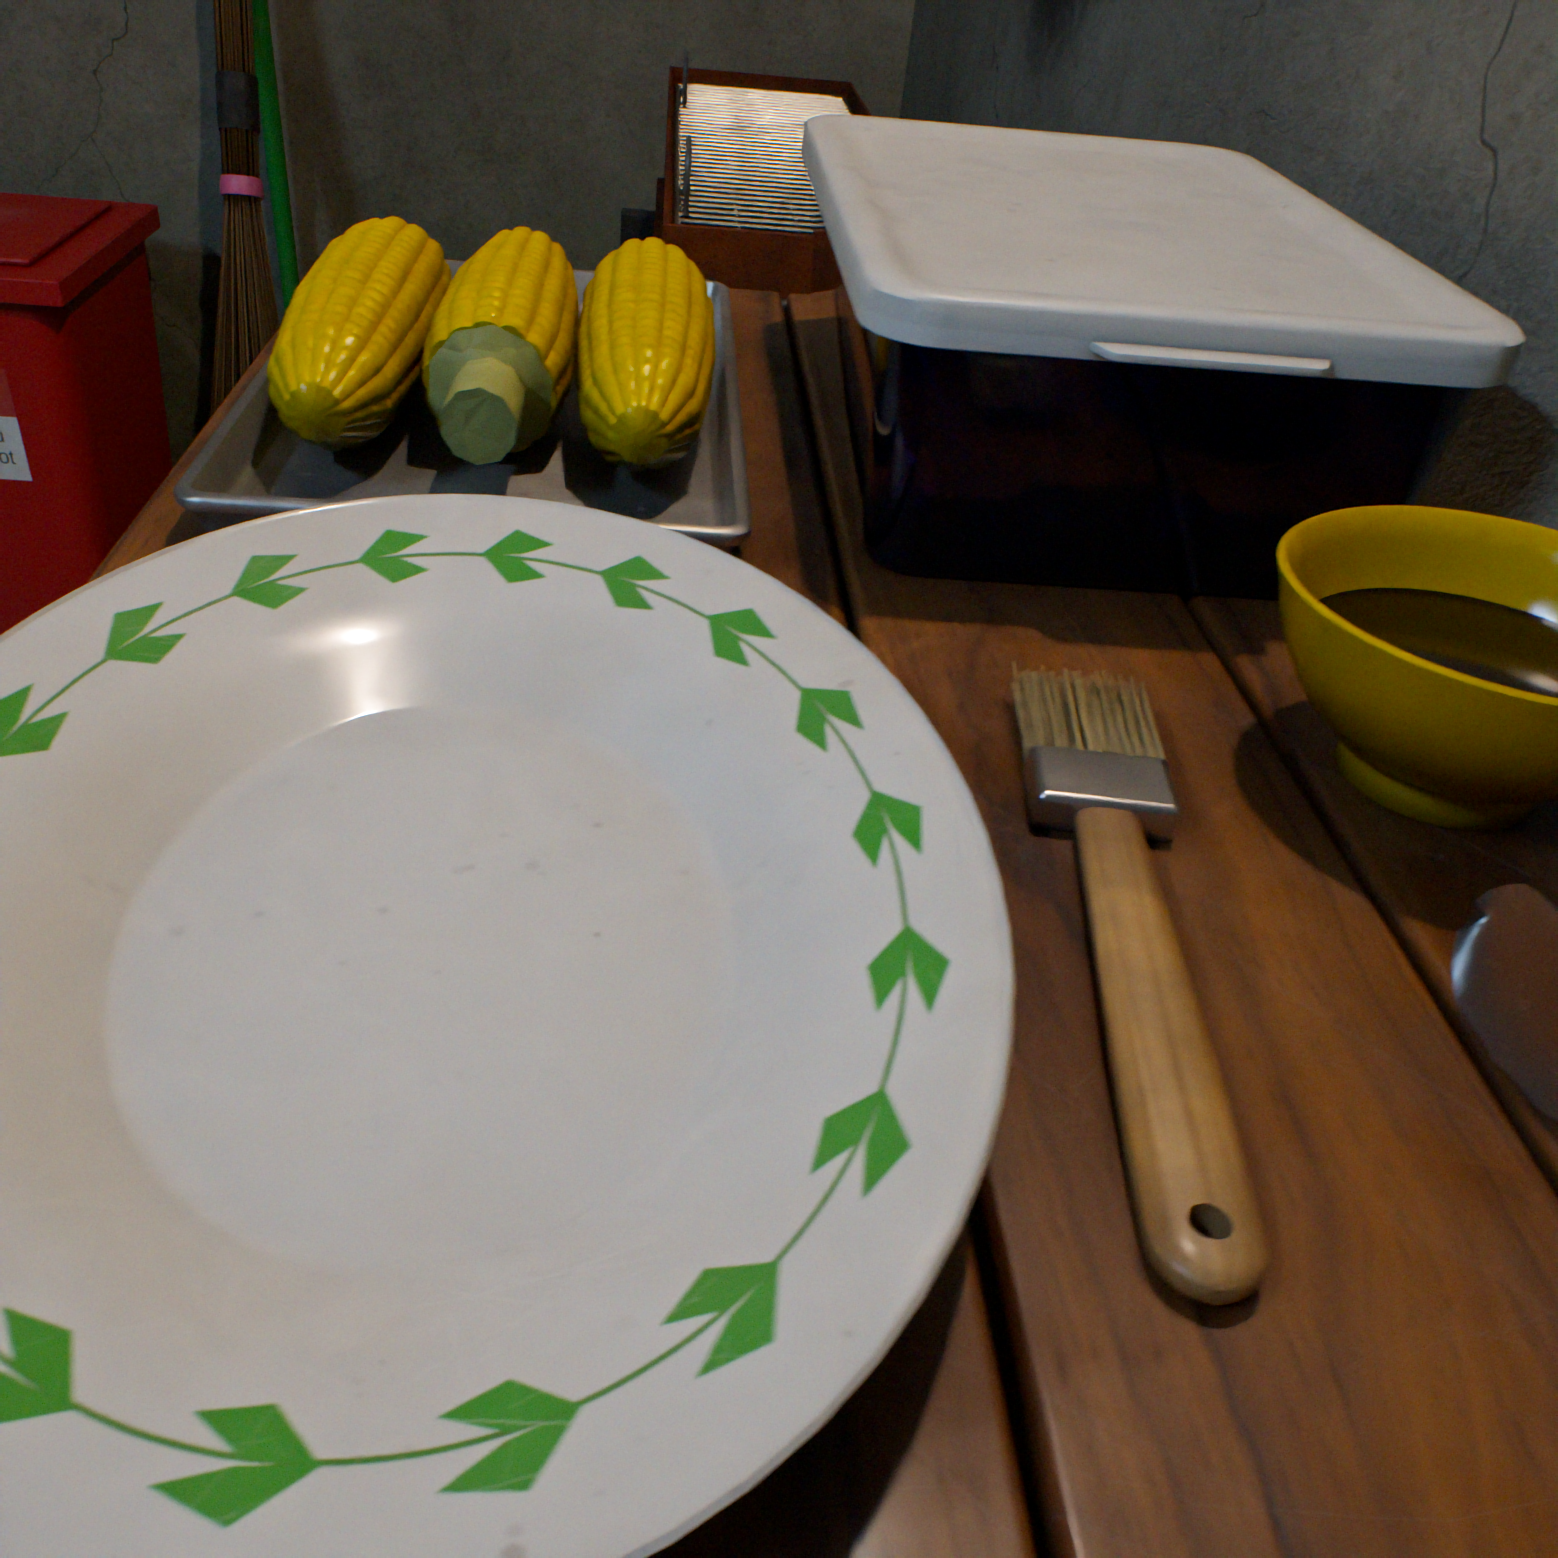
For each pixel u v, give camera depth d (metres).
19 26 1.619
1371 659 0.312
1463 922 0.317
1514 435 0.460
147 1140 0.232
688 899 0.294
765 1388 0.176
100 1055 0.245
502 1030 0.259
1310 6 0.621
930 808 0.284
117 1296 0.192
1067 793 0.328
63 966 0.255
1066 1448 0.206
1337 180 0.589
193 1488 0.163
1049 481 0.455
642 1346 0.187
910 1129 0.216
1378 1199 0.249
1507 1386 0.220
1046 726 0.353
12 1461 0.163
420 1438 0.173
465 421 0.435
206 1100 0.240
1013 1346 0.222
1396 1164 0.256
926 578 0.439
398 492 0.455
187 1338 0.187
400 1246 0.219
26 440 1.513
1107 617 0.427
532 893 0.291
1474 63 0.493
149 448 1.730
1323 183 0.601
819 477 0.523
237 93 1.536
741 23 1.633
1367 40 0.569
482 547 0.371
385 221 0.522
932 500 0.450
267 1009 0.258
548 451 0.493
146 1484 0.163
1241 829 0.340
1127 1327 0.223
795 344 0.634
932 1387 0.212
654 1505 0.162
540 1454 0.170
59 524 1.575
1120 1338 0.222
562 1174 0.233
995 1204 0.242
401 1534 0.159
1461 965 0.290
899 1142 0.213
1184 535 0.483
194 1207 0.222
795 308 0.665
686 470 0.489
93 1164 0.219
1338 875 0.328
